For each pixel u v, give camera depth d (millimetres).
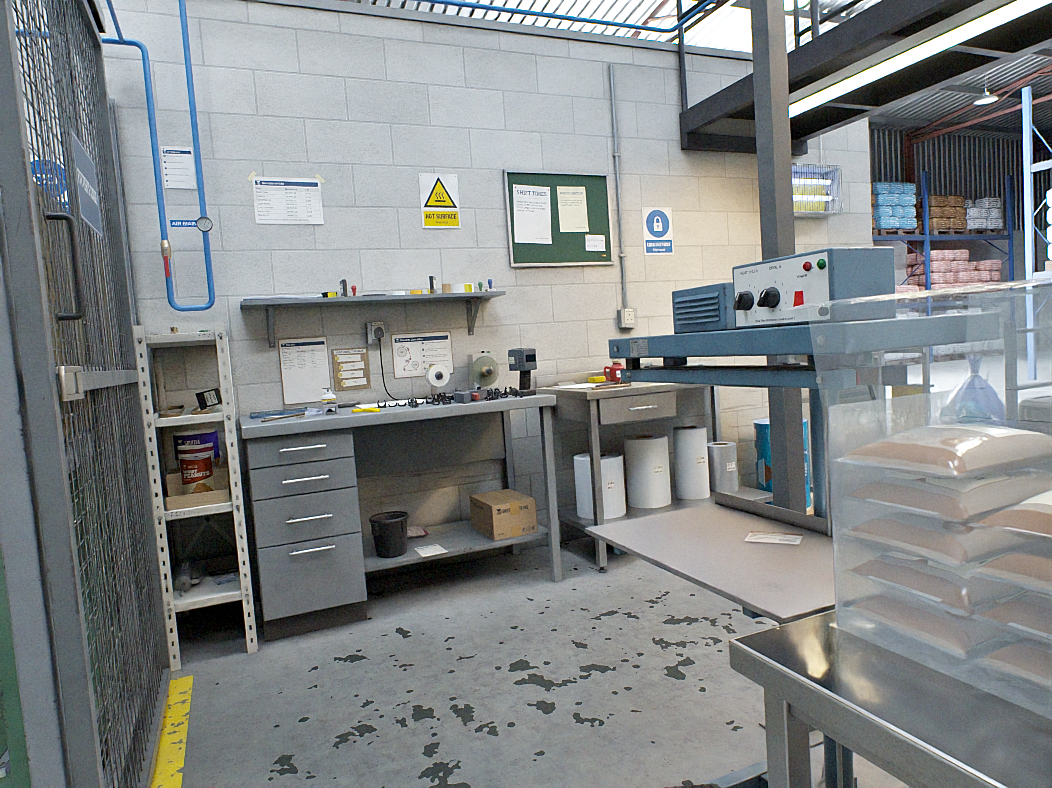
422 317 3464
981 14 2510
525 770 1795
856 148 4570
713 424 4126
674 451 3804
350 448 2787
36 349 1165
